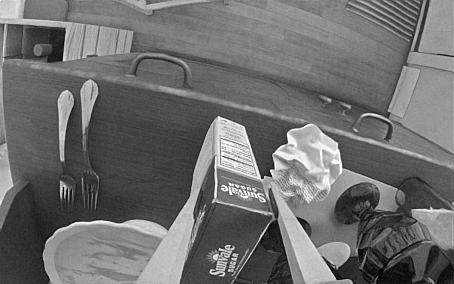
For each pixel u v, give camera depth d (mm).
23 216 307
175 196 340
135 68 368
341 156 330
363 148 327
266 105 412
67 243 253
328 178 334
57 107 279
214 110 295
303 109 487
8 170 667
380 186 355
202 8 981
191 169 325
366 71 1124
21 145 295
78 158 309
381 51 1083
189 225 127
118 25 981
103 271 275
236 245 150
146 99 284
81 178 322
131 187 331
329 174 333
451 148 791
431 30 936
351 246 406
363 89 1161
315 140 316
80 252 260
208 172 191
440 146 768
